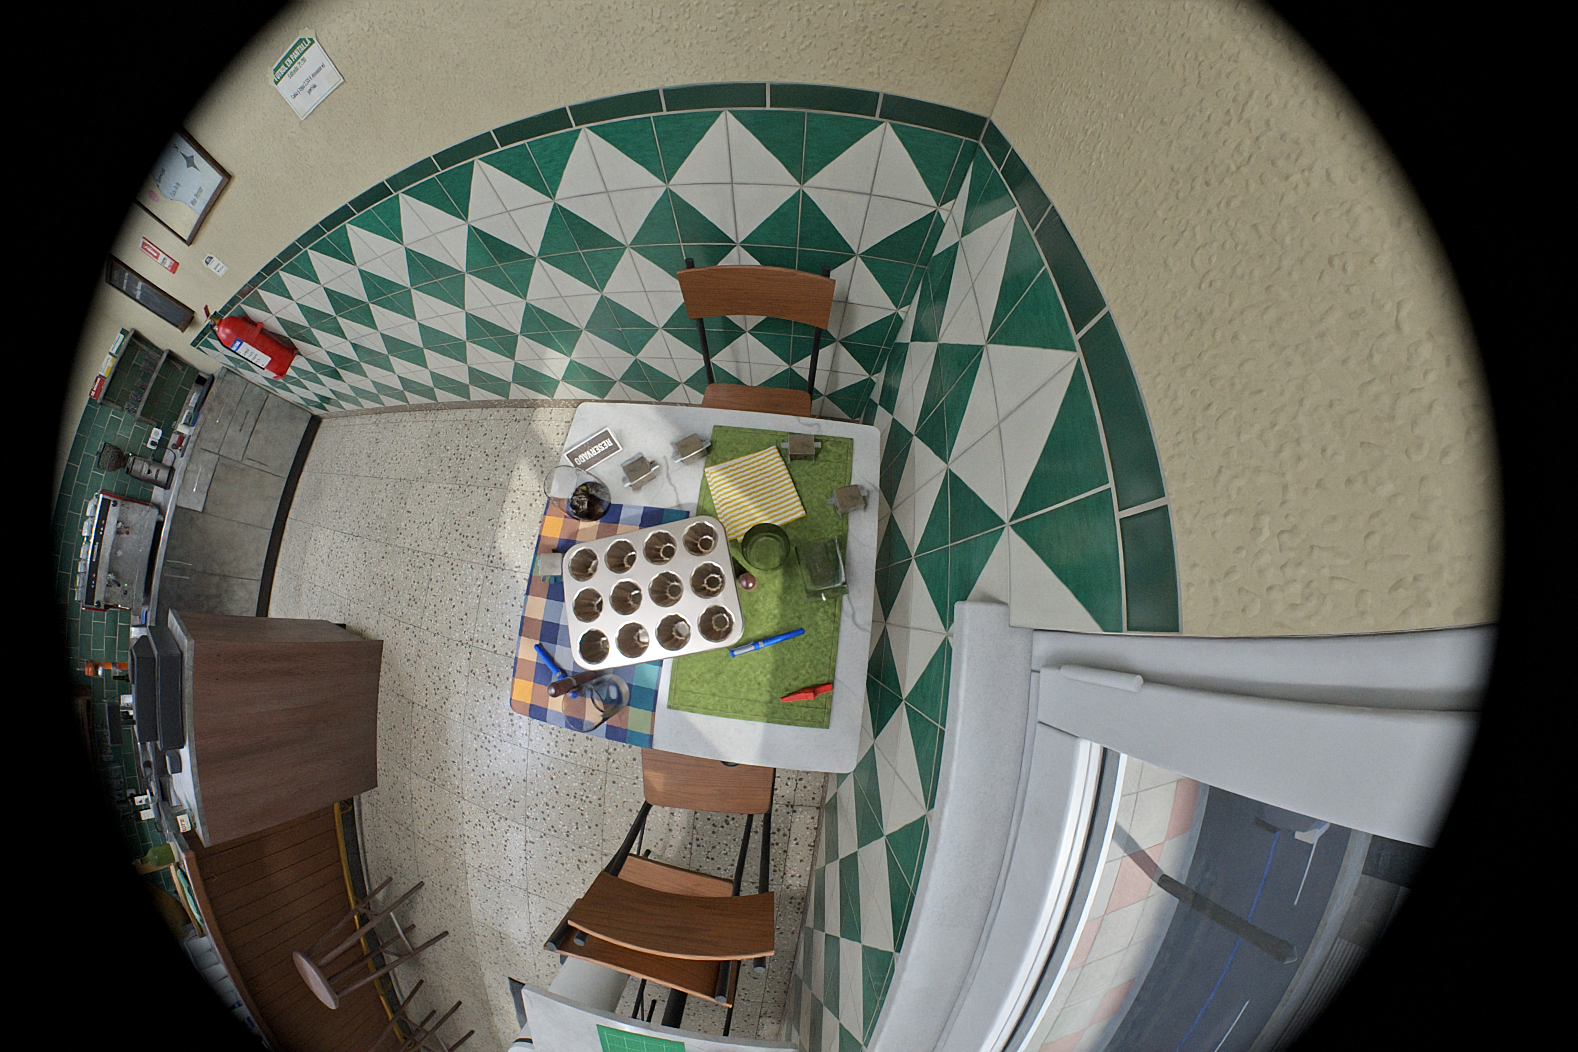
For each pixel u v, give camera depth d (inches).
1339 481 2.32
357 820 38.31
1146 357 7.18
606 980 30.13
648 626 20.56
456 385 51.05
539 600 22.85
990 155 13.91
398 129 10.49
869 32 9.49
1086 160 7.40
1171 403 6.50
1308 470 2.98
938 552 21.78
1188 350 5.72
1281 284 2.73
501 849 40.69
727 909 18.57
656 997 34.30
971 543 17.73
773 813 44.23
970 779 12.07
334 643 37.52
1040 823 9.18
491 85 10.44
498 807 42.67
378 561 52.14
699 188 21.34
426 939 32.47
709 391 39.80
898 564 29.38
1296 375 2.97
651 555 22.37
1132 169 5.66
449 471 56.62
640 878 27.22
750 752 20.76
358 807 39.20
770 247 26.78
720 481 24.67
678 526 22.02
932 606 21.61
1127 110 4.68
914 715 21.38
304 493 56.02
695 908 18.56
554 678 21.59
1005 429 15.20
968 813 11.70
